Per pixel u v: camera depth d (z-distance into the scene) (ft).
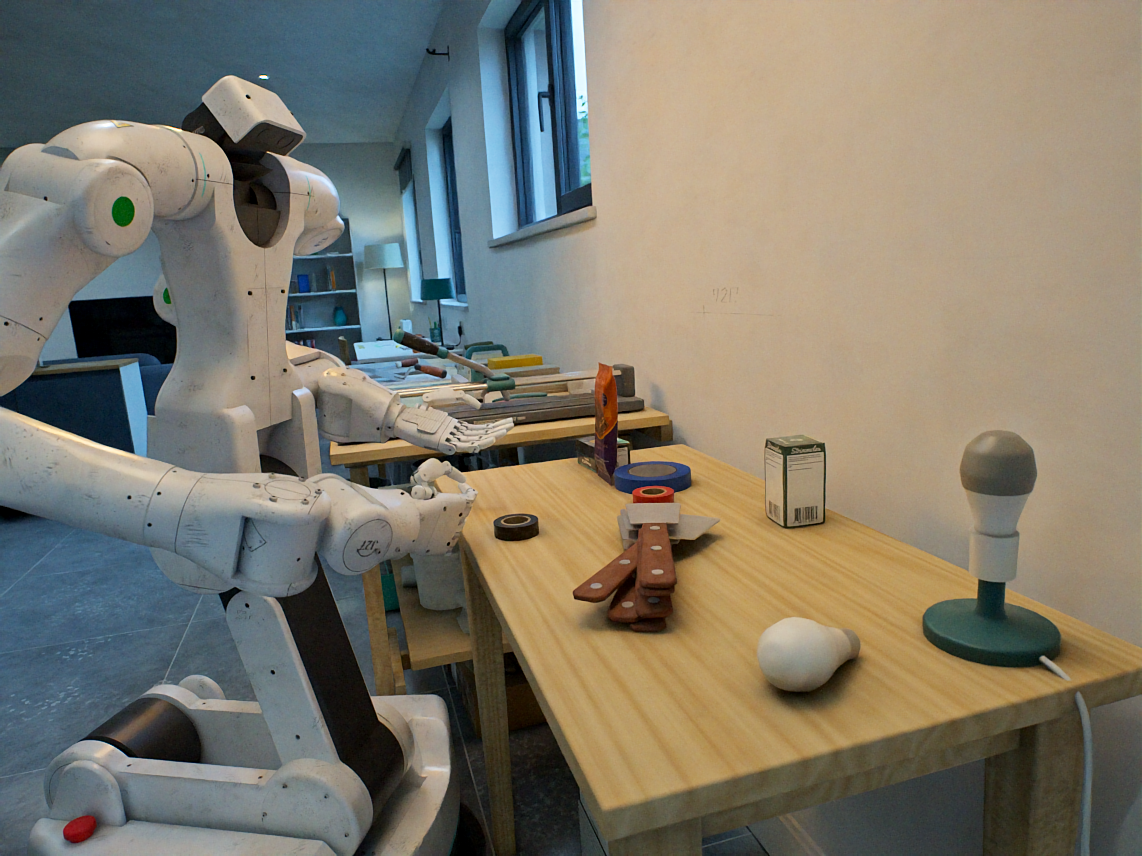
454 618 6.146
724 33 4.250
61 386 13.071
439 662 5.556
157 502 2.277
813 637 1.978
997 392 2.735
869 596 2.584
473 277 13.067
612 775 1.744
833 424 3.700
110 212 2.438
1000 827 2.351
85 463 2.274
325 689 3.487
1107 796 2.491
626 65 5.632
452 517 2.997
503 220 11.040
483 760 5.899
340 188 24.565
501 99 10.738
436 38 13.943
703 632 2.404
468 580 4.442
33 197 2.369
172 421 3.127
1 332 2.315
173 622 8.798
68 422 13.197
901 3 2.958
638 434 6.282
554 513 3.717
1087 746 1.971
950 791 3.204
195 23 13.014
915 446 3.172
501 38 10.596
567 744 1.896
